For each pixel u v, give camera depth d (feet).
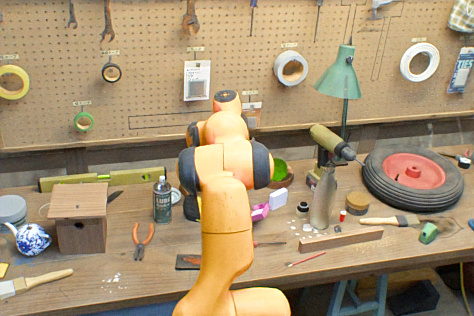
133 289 5.509
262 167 4.077
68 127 6.283
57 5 5.501
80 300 5.353
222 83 6.462
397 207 6.851
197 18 5.940
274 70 6.431
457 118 7.859
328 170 5.992
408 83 7.145
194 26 5.832
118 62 6.118
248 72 6.466
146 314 5.679
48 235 5.639
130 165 6.920
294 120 7.021
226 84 6.482
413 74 7.083
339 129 7.432
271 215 6.565
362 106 7.167
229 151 4.113
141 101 6.329
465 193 7.182
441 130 7.908
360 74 6.878
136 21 5.792
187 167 4.076
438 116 7.567
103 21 5.705
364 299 8.448
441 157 7.320
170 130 6.644
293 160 7.537
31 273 5.585
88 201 5.615
